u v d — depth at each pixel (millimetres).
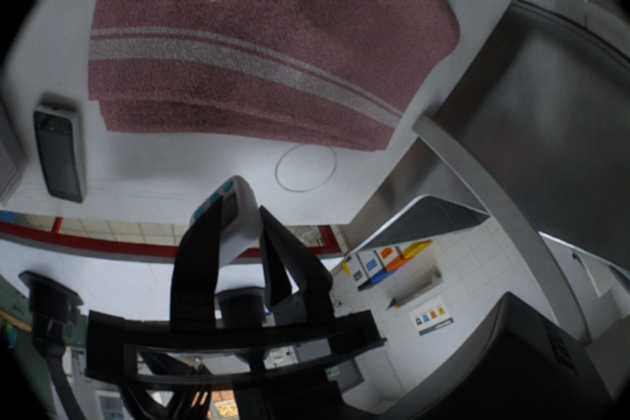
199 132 148
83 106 82
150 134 139
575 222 133
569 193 142
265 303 127
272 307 120
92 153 113
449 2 130
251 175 228
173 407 107
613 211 83
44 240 120
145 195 180
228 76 121
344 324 104
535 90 169
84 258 176
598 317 547
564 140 144
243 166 215
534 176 186
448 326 1984
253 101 144
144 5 55
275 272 131
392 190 398
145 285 299
